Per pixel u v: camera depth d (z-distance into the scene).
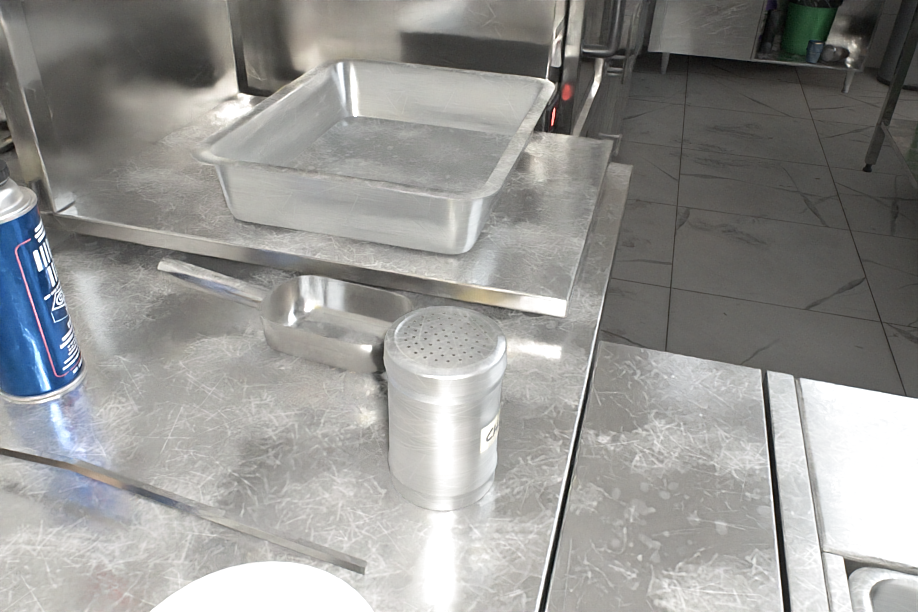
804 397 0.542
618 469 0.477
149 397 0.521
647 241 2.602
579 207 0.719
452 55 0.928
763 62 4.067
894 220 2.797
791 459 0.490
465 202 0.598
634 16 1.844
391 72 0.868
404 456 0.432
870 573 0.418
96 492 0.449
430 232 0.620
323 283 0.594
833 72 4.385
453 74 0.850
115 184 0.730
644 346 2.093
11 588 0.393
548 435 0.501
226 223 0.671
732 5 3.965
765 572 0.416
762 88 4.089
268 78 1.010
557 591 0.402
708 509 0.452
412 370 0.393
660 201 2.871
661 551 0.426
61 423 0.497
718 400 0.536
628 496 0.459
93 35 0.704
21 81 0.615
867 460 0.491
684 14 4.048
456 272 0.613
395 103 0.882
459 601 0.395
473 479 0.438
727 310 2.257
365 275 0.622
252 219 0.664
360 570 0.402
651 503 0.455
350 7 0.931
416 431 0.415
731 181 3.047
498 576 0.409
